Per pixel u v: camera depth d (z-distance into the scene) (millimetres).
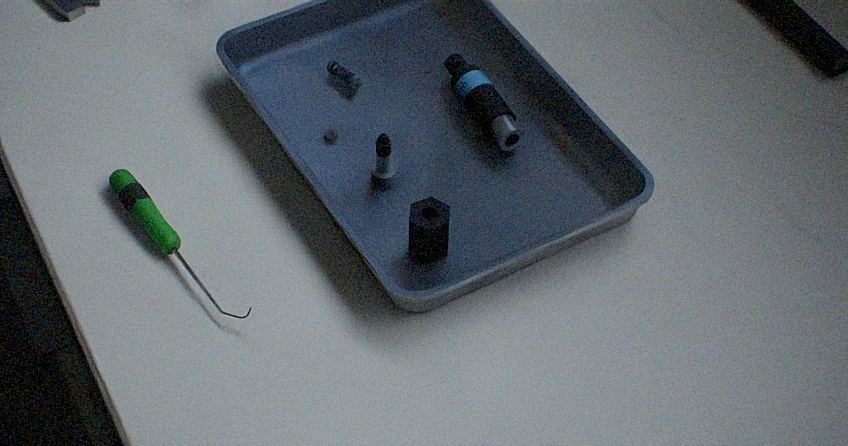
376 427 848
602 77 1040
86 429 1722
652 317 902
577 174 977
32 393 1945
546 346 887
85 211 954
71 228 944
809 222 953
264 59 1045
